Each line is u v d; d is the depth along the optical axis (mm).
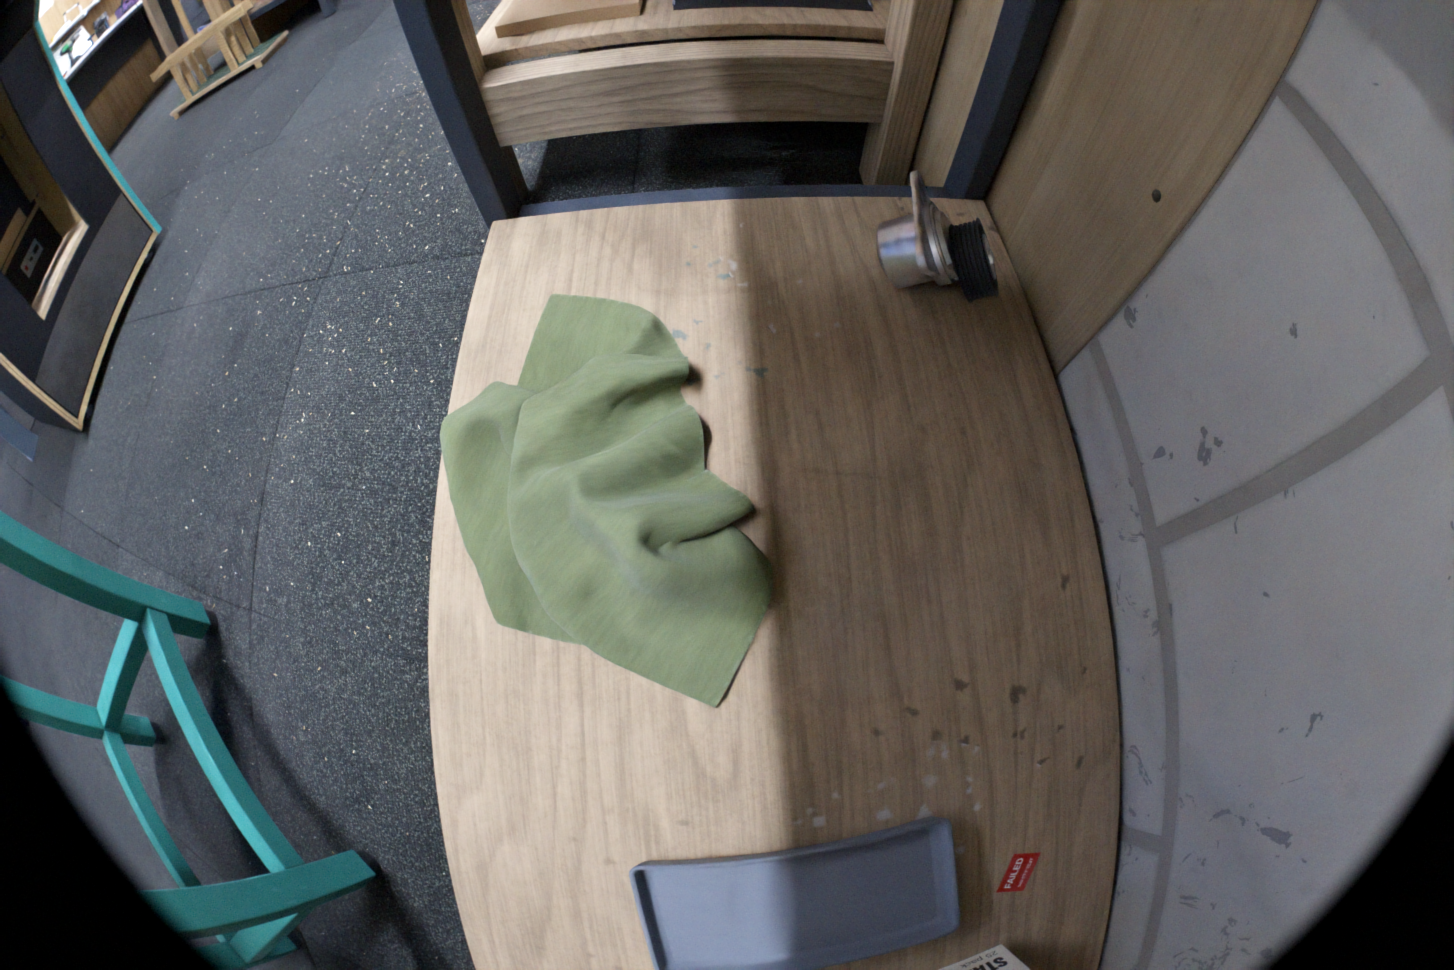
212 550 405
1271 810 69
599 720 241
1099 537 296
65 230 497
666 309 379
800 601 280
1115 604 266
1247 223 163
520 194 665
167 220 768
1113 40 233
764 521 304
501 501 303
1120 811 187
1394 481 73
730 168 714
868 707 246
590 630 255
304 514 451
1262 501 155
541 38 513
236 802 160
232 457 476
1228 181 171
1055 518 299
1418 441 61
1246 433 171
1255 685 125
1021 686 245
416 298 605
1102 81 256
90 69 891
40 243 396
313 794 275
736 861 184
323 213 703
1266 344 158
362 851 248
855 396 346
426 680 379
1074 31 269
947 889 168
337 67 1028
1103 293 295
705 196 462
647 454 300
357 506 464
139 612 224
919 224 331
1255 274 162
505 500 304
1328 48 81
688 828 207
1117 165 262
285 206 725
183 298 622
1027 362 359
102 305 512
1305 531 122
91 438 443
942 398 345
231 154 873
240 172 816
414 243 654
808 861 192
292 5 1496
